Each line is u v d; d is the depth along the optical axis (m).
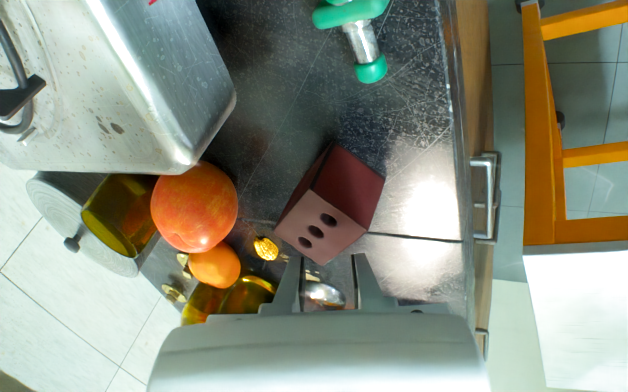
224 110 0.246
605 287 0.411
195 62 0.218
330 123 0.283
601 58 0.894
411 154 0.275
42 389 0.561
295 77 0.266
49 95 0.228
